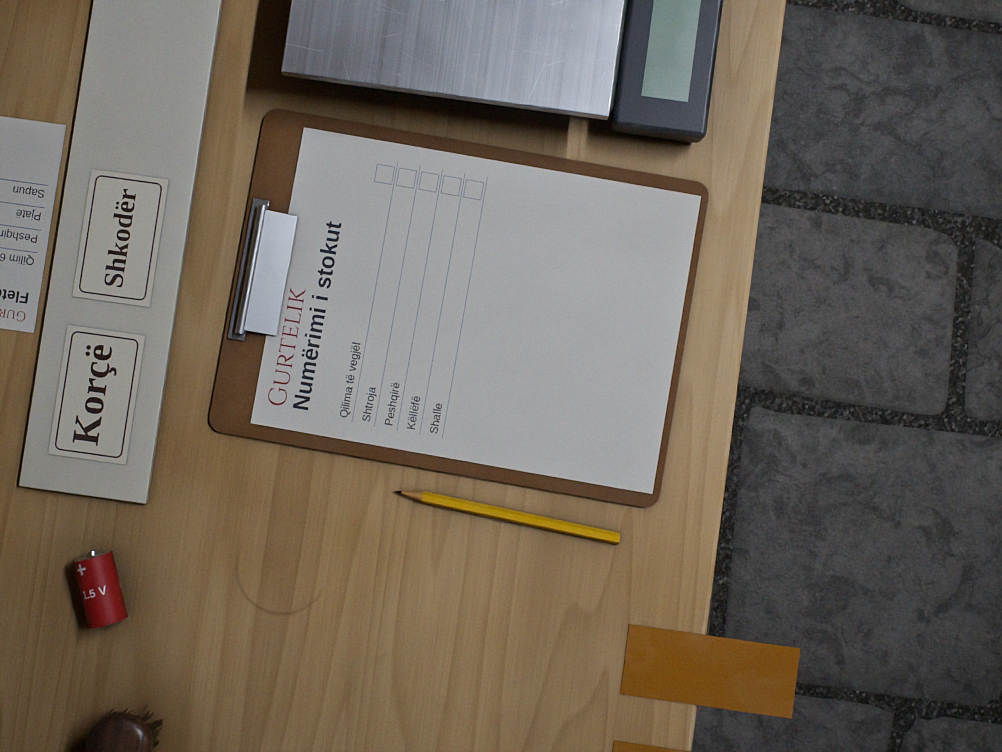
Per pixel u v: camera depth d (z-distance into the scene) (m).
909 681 1.645
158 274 0.812
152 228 0.813
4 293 0.817
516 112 0.823
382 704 0.803
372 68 0.768
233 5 0.827
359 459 0.811
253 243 0.806
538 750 0.802
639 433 0.807
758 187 0.820
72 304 0.811
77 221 0.814
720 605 1.653
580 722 0.802
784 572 1.651
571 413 0.808
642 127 0.791
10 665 0.806
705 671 0.803
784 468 1.659
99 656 0.806
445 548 0.808
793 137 1.680
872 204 1.679
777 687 0.803
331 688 0.804
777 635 1.647
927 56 1.685
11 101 0.824
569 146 0.821
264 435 0.809
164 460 0.812
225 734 0.803
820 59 1.685
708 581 0.807
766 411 1.664
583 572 0.807
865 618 1.648
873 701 1.646
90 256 0.812
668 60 0.791
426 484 0.810
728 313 0.815
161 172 0.815
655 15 0.793
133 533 0.810
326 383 0.810
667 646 0.804
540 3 0.770
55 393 0.808
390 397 0.809
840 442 1.661
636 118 0.790
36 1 0.827
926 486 1.656
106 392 0.807
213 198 0.820
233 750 0.802
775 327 1.667
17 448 0.813
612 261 0.813
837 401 1.666
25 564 0.809
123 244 0.812
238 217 0.820
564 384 0.809
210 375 0.815
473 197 0.816
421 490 0.810
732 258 0.817
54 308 0.811
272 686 0.804
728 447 0.812
